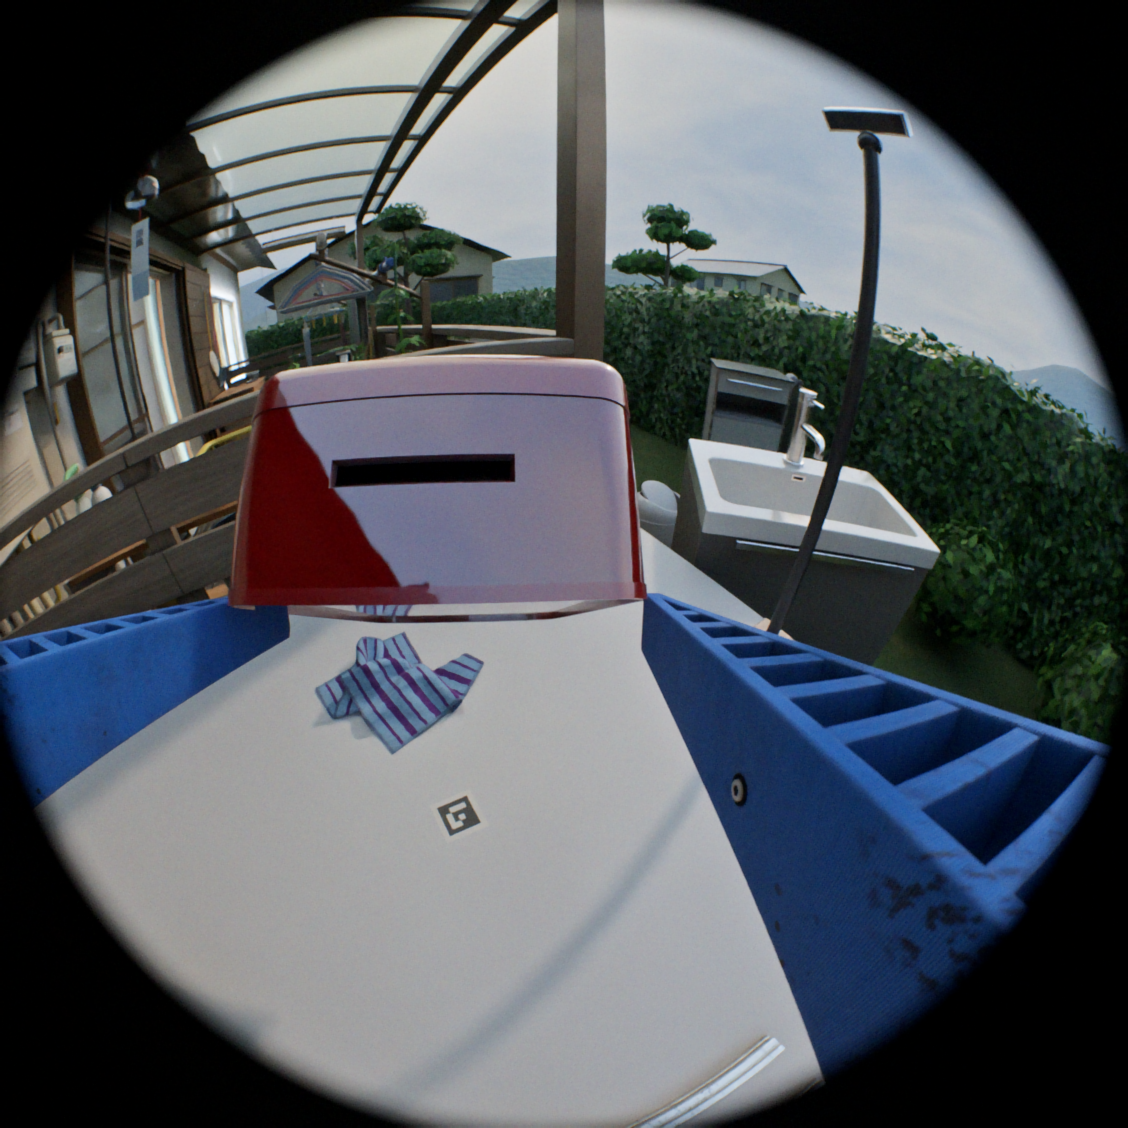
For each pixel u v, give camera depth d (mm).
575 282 670
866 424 1860
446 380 83
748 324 2362
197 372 2309
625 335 3437
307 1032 122
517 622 551
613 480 87
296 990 156
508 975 210
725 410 2146
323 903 238
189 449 2567
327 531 75
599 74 377
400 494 78
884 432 1786
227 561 566
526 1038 160
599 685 466
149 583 478
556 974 212
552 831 324
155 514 444
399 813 328
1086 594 770
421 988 190
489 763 382
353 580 74
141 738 321
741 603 581
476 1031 162
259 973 156
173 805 267
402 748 389
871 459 1899
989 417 1179
